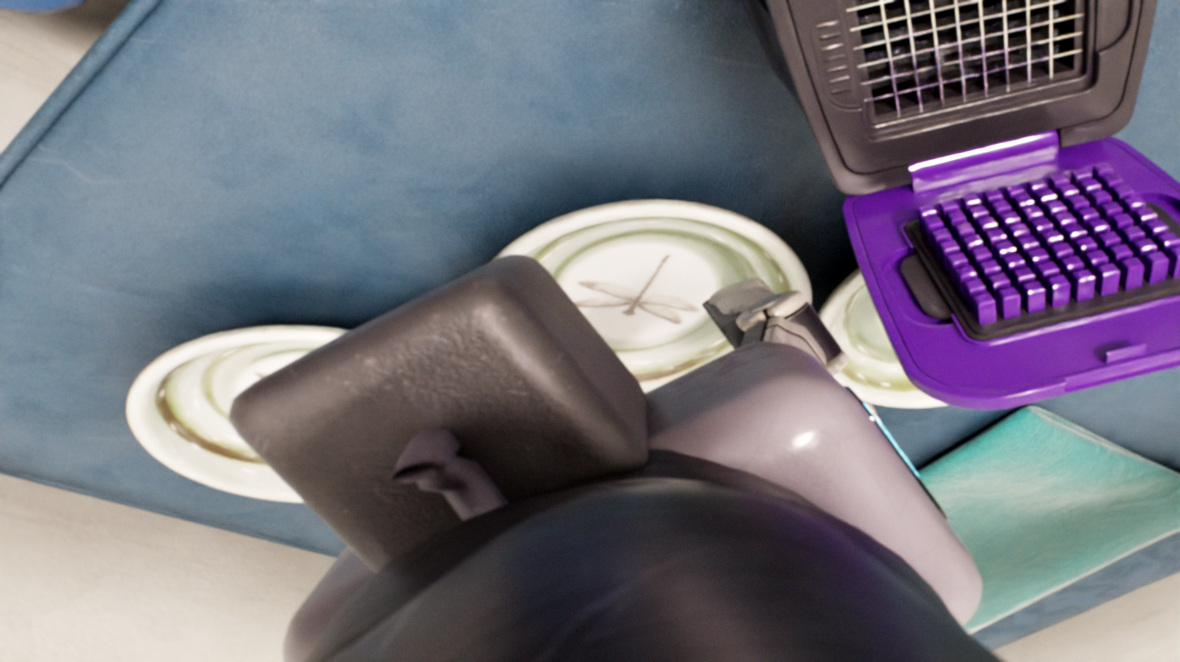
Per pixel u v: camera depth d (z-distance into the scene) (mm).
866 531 77
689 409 81
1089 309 164
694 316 295
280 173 235
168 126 221
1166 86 268
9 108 466
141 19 208
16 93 476
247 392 65
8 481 343
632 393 82
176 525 382
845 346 314
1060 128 192
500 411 66
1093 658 619
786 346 93
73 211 234
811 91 173
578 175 254
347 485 66
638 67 232
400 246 261
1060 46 183
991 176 199
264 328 250
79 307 256
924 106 185
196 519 359
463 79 225
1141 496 460
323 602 77
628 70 232
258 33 208
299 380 64
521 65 225
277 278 262
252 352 270
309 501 67
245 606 380
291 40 210
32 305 253
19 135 225
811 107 176
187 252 249
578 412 67
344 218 250
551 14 216
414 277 271
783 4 158
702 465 73
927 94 187
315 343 271
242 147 228
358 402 65
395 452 66
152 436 273
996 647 613
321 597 78
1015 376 158
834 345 151
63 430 292
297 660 75
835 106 177
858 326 312
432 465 61
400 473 60
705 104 244
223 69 213
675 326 297
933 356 165
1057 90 186
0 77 475
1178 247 163
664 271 277
